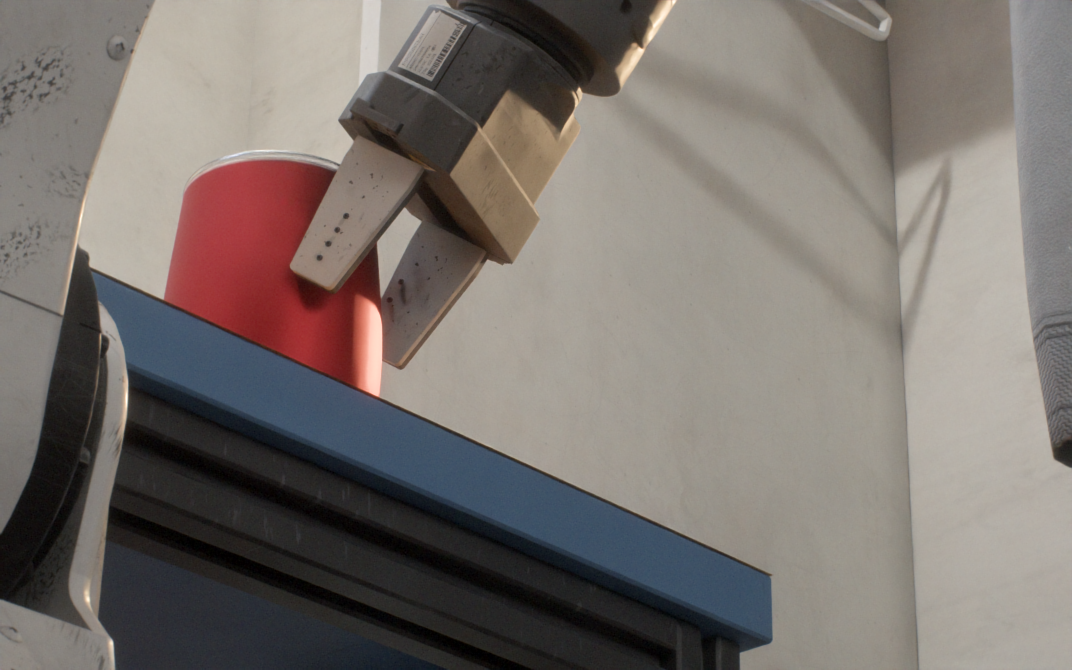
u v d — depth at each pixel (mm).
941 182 2304
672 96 2149
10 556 795
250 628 1239
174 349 1040
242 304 1137
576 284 1994
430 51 1159
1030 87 1544
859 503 2159
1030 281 1506
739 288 2134
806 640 2058
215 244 1156
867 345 2234
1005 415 2175
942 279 2267
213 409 1051
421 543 1119
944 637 2142
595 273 2014
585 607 1178
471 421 1869
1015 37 1572
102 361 834
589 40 1165
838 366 2196
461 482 1131
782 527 2079
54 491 796
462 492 1129
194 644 1256
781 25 2289
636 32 1180
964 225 2270
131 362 1023
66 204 808
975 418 2194
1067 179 1509
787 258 2192
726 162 2173
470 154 1143
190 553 1065
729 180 2169
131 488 1018
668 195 2106
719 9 2232
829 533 2119
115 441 826
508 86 1151
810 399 2156
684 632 1219
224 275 1146
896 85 2377
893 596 2154
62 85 808
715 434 2056
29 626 776
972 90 2315
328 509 1090
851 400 2195
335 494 1092
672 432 2020
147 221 2876
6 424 783
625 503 1958
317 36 2994
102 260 2816
